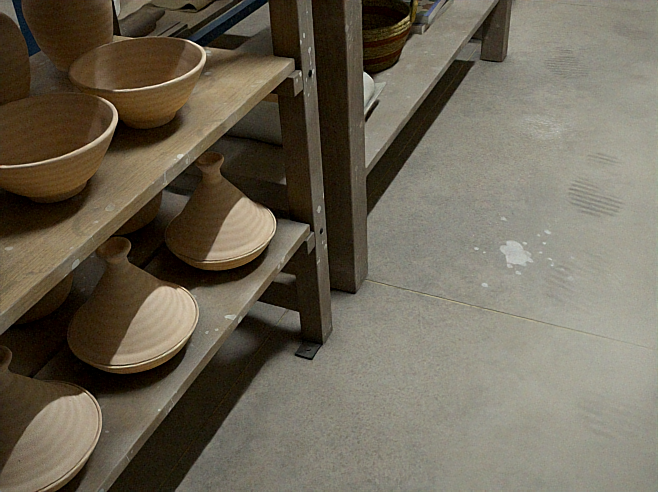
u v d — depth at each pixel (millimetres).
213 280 1101
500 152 1900
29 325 1042
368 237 1636
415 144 1956
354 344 1372
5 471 769
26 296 656
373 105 1656
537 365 1307
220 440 1211
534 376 1287
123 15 2109
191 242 1084
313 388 1291
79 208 759
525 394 1256
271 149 1520
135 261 1148
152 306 929
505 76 2261
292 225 1204
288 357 1354
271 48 1952
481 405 1242
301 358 1350
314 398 1273
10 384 774
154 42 937
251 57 1052
